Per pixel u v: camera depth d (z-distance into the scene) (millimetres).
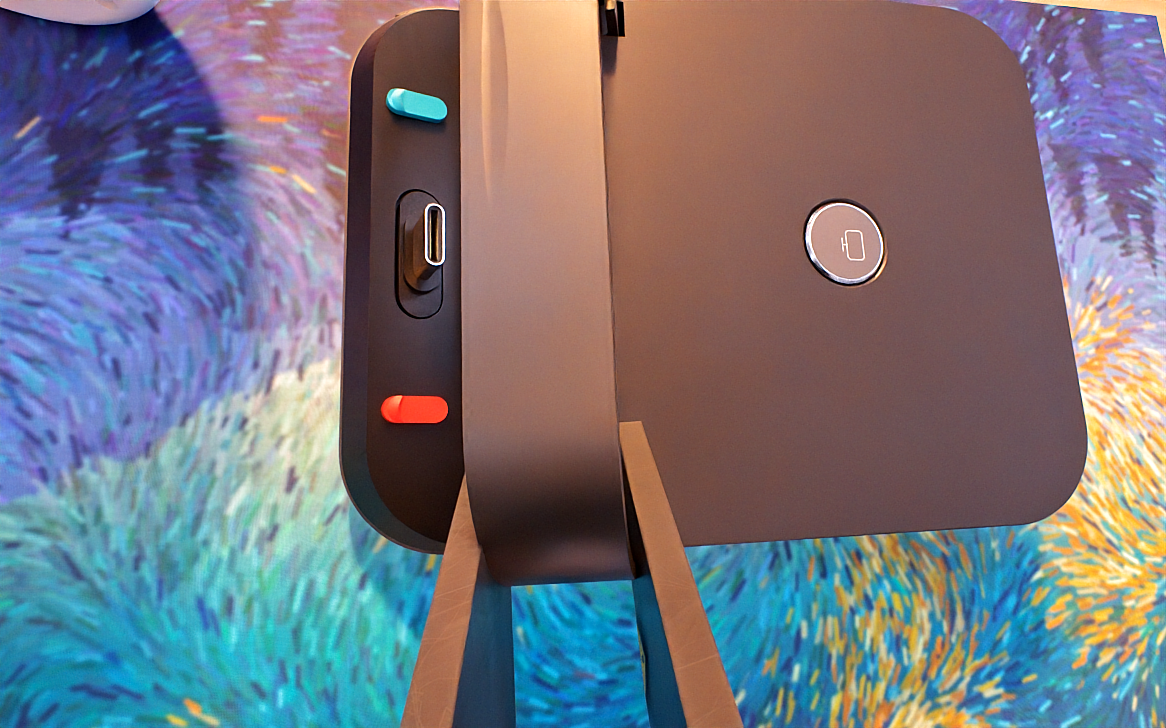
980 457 139
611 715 142
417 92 144
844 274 140
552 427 73
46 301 134
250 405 138
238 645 130
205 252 142
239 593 132
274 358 141
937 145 151
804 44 149
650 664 81
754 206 139
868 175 146
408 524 127
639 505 82
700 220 135
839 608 156
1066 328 149
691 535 123
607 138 135
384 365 130
